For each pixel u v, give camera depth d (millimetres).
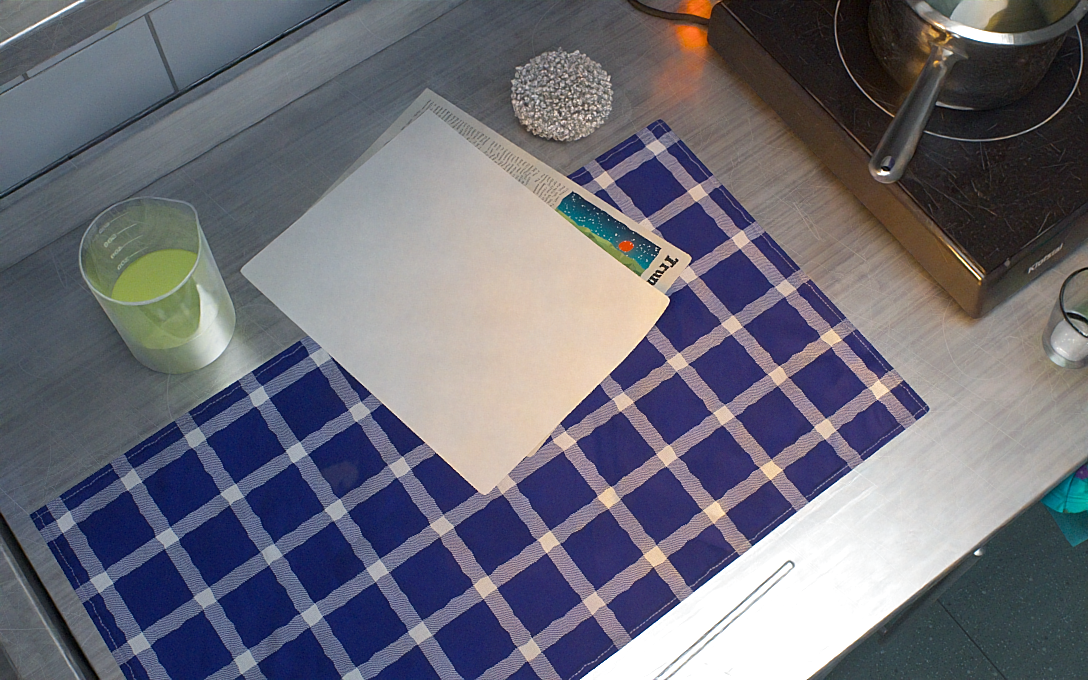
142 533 1015
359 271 1108
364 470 1037
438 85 1187
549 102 1154
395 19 1179
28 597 994
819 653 981
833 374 1073
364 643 982
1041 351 1083
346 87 1186
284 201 1137
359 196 1138
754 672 975
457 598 996
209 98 1104
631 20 1218
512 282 1104
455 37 1209
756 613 994
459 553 1010
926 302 1101
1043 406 1063
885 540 1017
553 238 1121
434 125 1168
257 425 1052
